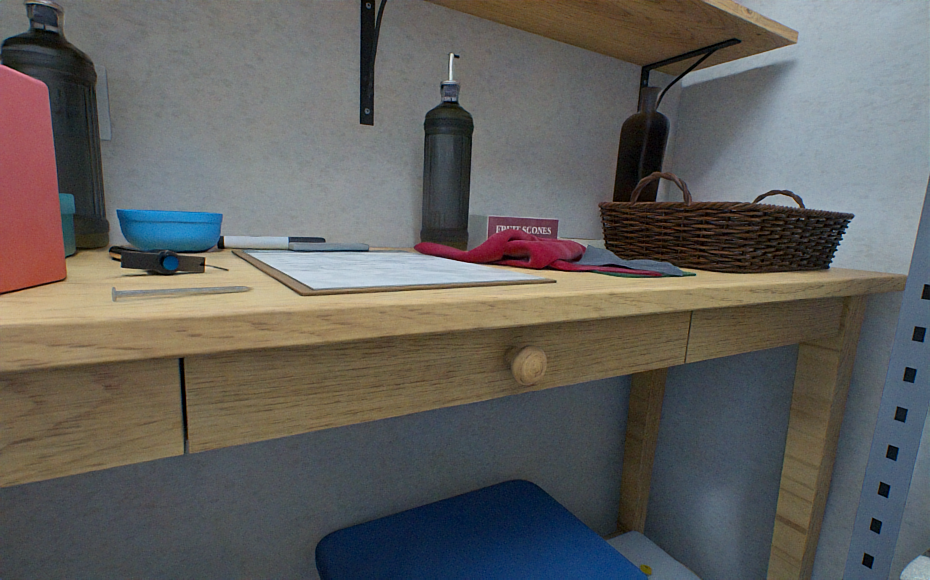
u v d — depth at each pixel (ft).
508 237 1.766
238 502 2.390
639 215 2.244
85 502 2.058
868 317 2.568
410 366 1.179
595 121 3.123
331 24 2.214
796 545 2.620
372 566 2.165
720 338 1.853
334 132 2.307
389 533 2.394
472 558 2.246
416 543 2.331
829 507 2.770
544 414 3.365
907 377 1.450
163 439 0.930
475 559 2.241
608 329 1.520
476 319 1.084
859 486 2.638
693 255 2.060
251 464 2.389
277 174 2.212
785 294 1.769
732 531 3.295
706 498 3.457
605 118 3.162
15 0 1.682
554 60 2.876
